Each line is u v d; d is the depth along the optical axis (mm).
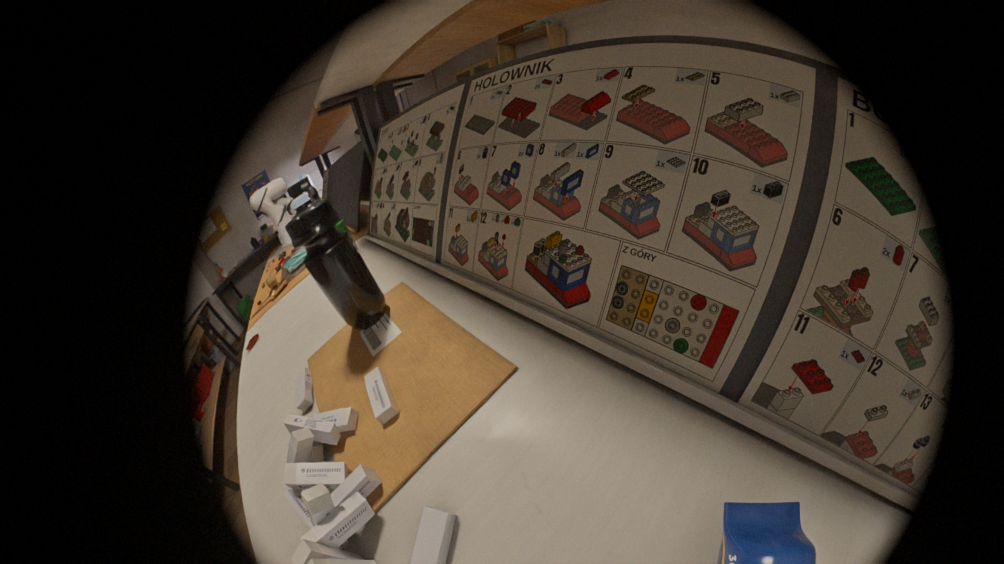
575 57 171
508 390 236
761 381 177
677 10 952
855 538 97
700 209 170
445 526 145
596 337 249
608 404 220
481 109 252
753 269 161
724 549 110
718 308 184
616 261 222
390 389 237
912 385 91
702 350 200
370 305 287
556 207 239
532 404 225
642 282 214
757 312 167
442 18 176
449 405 223
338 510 126
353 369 258
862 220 99
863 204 94
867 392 121
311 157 881
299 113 1408
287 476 127
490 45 1937
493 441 203
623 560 138
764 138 123
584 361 252
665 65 136
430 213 362
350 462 182
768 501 146
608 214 213
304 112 1459
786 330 157
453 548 145
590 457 191
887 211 82
